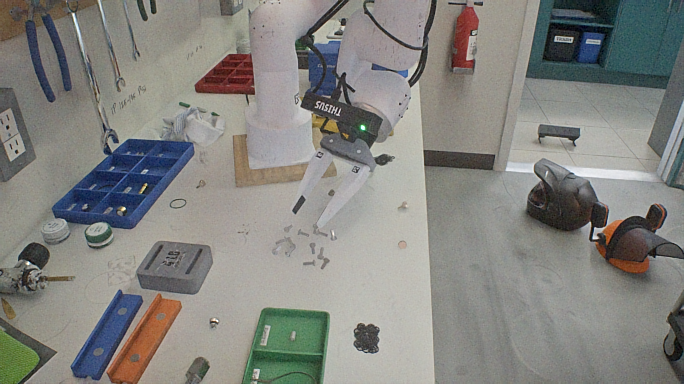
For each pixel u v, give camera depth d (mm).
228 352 535
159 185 802
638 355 1595
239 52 1493
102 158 913
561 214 2158
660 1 3516
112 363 494
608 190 2536
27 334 547
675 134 2510
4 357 478
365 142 716
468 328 1725
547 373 1548
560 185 2149
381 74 746
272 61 781
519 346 1649
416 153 948
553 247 2121
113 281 631
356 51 717
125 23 950
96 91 775
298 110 861
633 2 3556
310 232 728
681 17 3552
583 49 3915
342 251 690
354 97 755
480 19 2282
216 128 993
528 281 1933
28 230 719
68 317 573
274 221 752
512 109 2498
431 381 504
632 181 2619
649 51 3740
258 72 802
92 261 665
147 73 1061
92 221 731
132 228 730
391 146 973
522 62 2356
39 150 733
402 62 693
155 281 608
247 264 665
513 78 2408
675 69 2725
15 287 586
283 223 748
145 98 1063
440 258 2061
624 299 1833
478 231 2225
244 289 623
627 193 2510
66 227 703
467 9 2186
